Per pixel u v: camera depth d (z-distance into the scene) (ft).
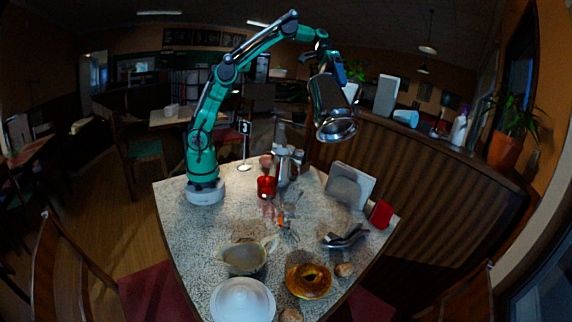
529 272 0.659
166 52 13.580
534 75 0.972
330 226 1.768
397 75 15.874
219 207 1.776
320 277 1.161
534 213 0.804
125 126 8.926
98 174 4.913
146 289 1.412
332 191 2.225
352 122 1.228
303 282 1.099
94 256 2.341
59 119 5.697
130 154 4.029
